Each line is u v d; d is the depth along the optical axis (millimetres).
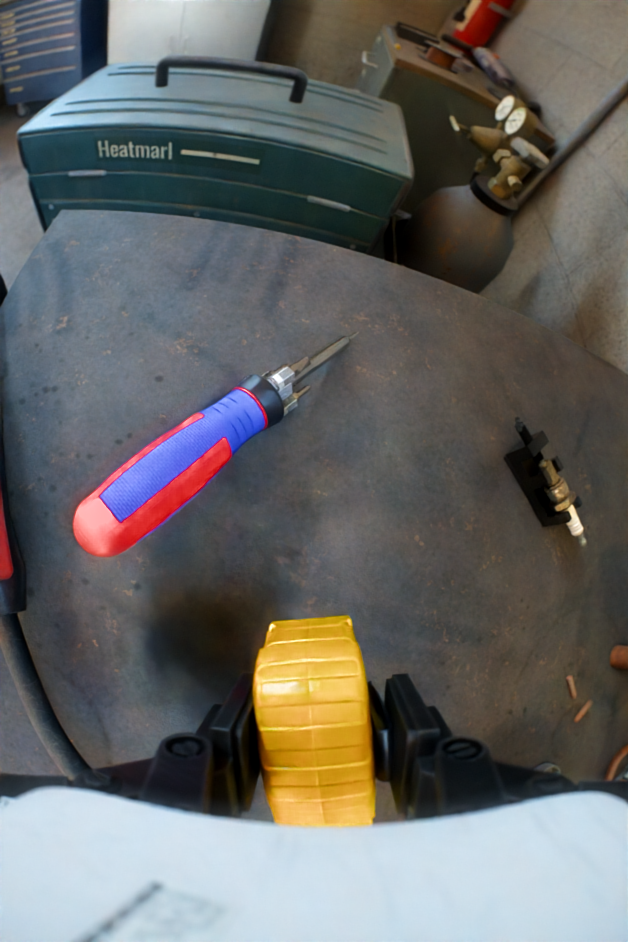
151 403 202
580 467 287
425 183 712
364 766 77
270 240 255
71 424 186
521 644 228
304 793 75
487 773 52
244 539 198
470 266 488
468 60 549
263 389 188
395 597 213
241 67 263
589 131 414
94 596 168
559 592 248
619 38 213
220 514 198
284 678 91
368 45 1258
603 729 232
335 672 92
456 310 288
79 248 212
